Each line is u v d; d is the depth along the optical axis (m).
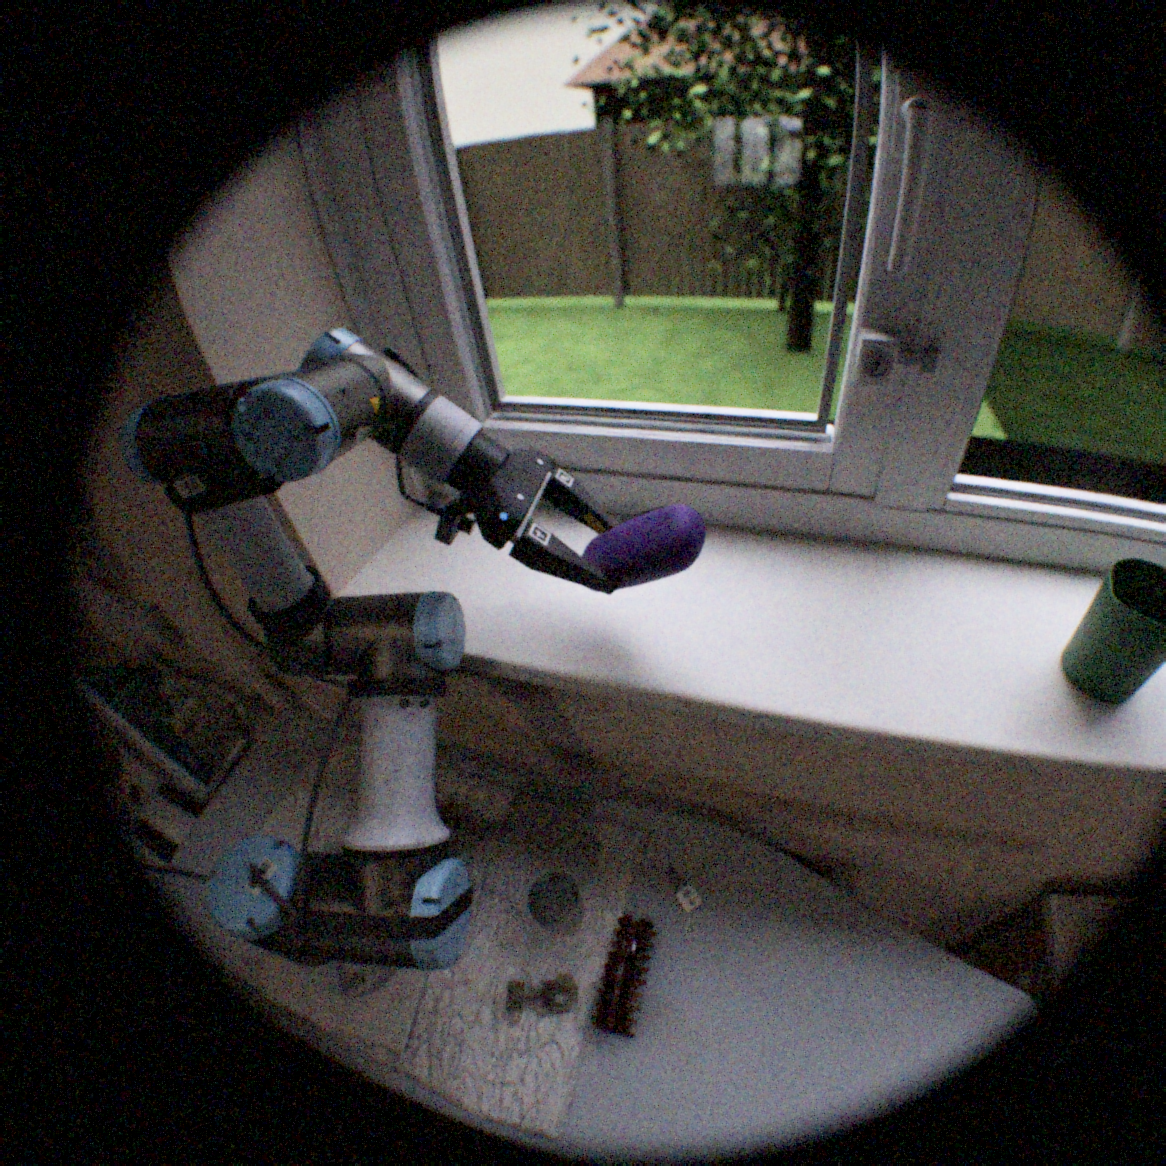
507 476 0.417
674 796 0.714
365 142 0.435
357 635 0.430
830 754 0.543
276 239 0.430
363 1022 0.449
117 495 0.592
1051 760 0.392
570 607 0.555
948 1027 0.427
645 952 0.510
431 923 0.363
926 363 0.445
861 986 0.469
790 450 0.559
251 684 0.905
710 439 0.580
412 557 0.636
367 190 0.466
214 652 0.855
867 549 0.598
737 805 0.683
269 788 0.661
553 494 0.487
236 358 0.421
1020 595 0.528
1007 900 0.707
